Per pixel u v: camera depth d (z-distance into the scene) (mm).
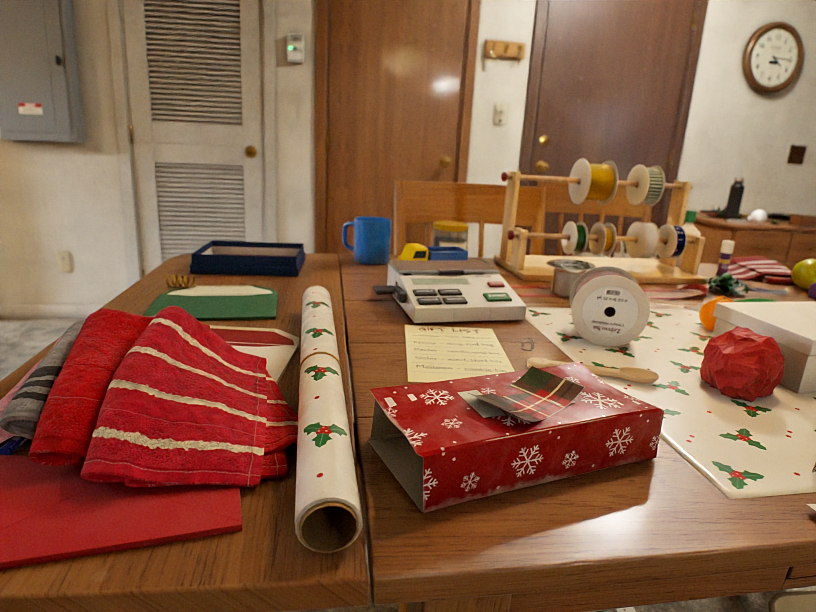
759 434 489
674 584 429
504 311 777
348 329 718
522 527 351
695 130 3068
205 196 2826
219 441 392
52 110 2486
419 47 2728
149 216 2791
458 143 2903
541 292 970
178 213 2810
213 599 291
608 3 2790
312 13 2612
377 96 2772
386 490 383
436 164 2921
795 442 477
